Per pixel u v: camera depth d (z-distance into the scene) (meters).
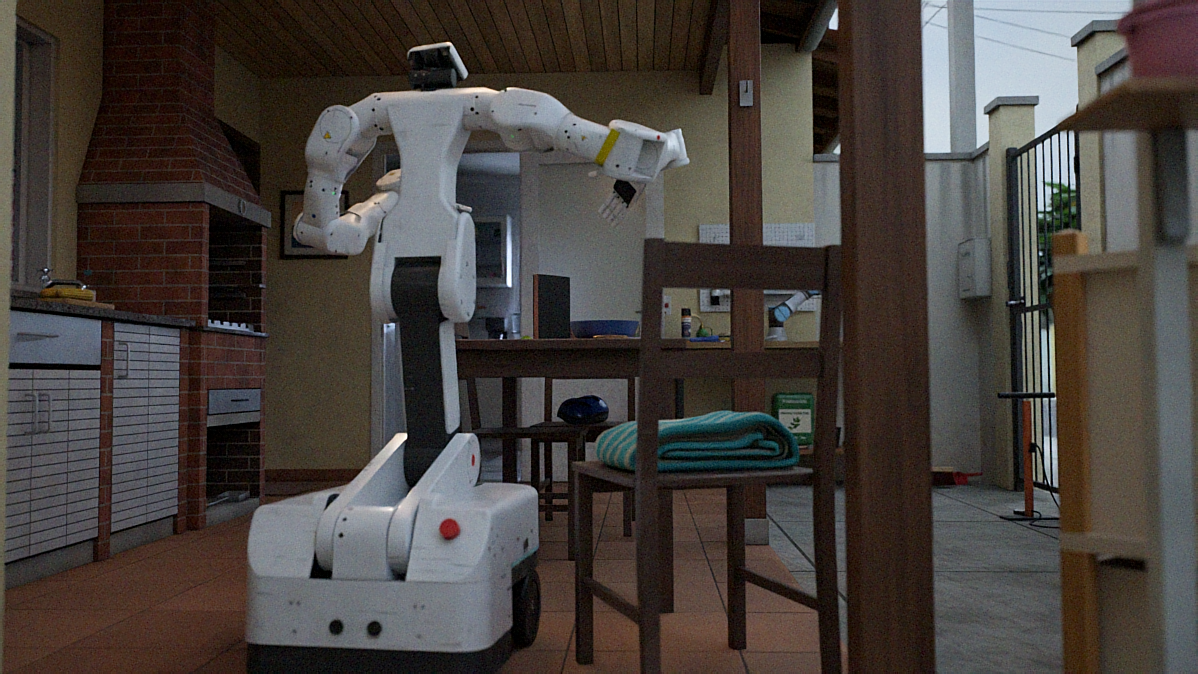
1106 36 4.623
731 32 4.005
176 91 4.662
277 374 6.519
